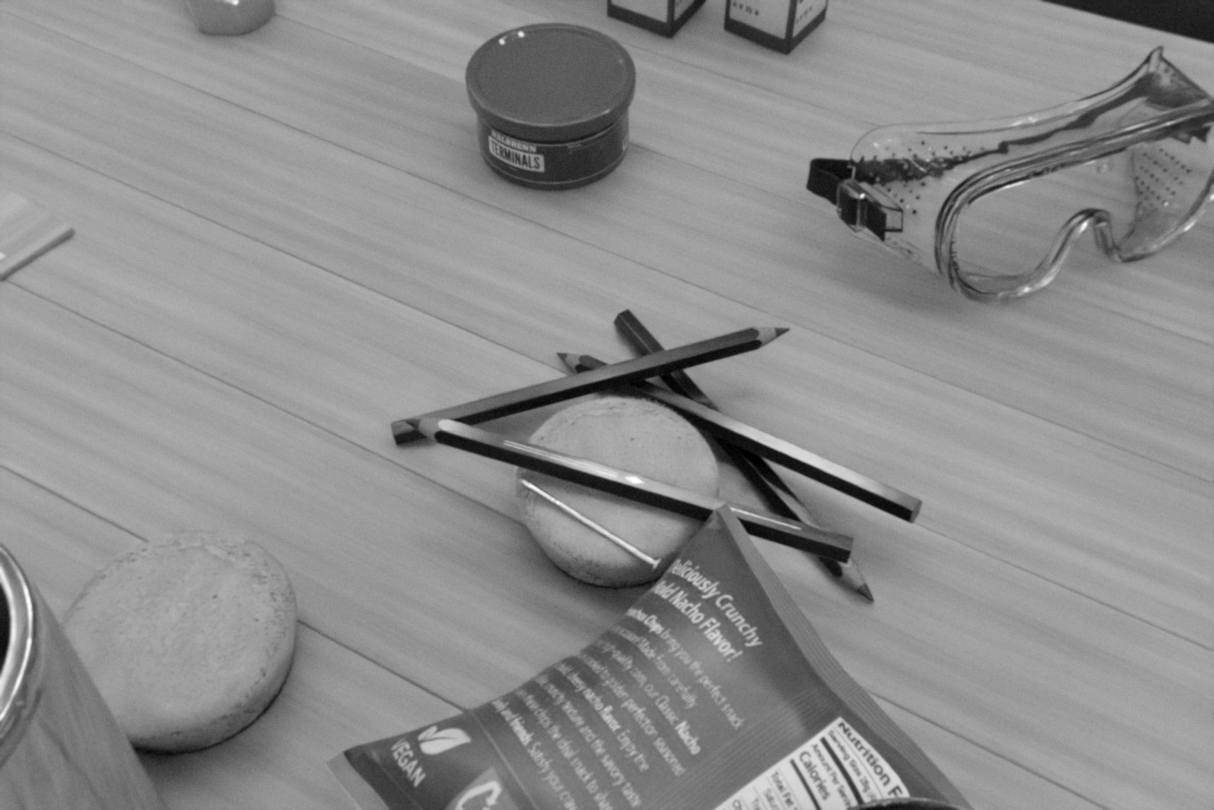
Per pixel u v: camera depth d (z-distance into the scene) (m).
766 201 0.614
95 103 0.660
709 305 0.567
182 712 0.401
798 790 0.365
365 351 0.547
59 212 0.604
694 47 0.700
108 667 0.409
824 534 0.438
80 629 0.418
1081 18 0.718
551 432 0.475
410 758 0.369
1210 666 0.450
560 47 0.625
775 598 0.423
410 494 0.496
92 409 0.524
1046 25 0.713
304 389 0.532
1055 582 0.472
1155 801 0.418
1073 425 0.522
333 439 0.514
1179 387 0.536
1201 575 0.475
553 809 0.352
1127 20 2.067
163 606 0.424
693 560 0.413
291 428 0.518
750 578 0.414
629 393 0.519
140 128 0.647
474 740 0.367
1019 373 0.541
